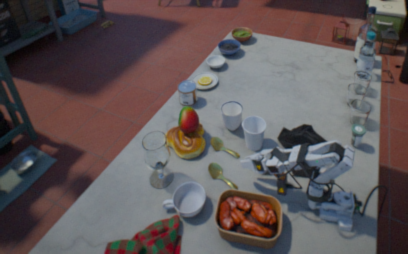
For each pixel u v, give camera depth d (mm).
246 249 767
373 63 1308
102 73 2776
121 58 2986
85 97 2488
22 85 2670
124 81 2655
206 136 1098
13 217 1634
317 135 1067
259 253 758
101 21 3754
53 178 1834
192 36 3314
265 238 757
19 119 2298
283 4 3961
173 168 986
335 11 3705
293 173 941
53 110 2367
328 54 1530
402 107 2224
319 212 836
